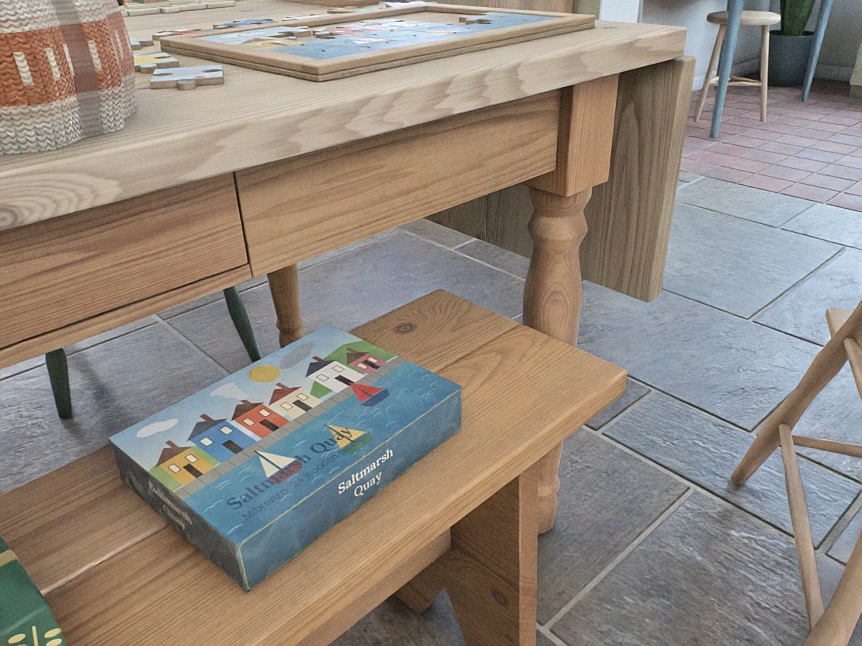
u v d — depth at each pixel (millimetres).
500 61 634
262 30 780
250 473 551
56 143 416
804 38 3827
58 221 464
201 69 605
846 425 1365
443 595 1048
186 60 686
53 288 477
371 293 1906
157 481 549
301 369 678
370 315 1799
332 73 578
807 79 3608
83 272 487
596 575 1074
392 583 812
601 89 792
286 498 526
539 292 918
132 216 497
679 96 831
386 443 585
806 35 3983
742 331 1681
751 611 1009
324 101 511
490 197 1121
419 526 571
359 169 622
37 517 586
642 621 1000
